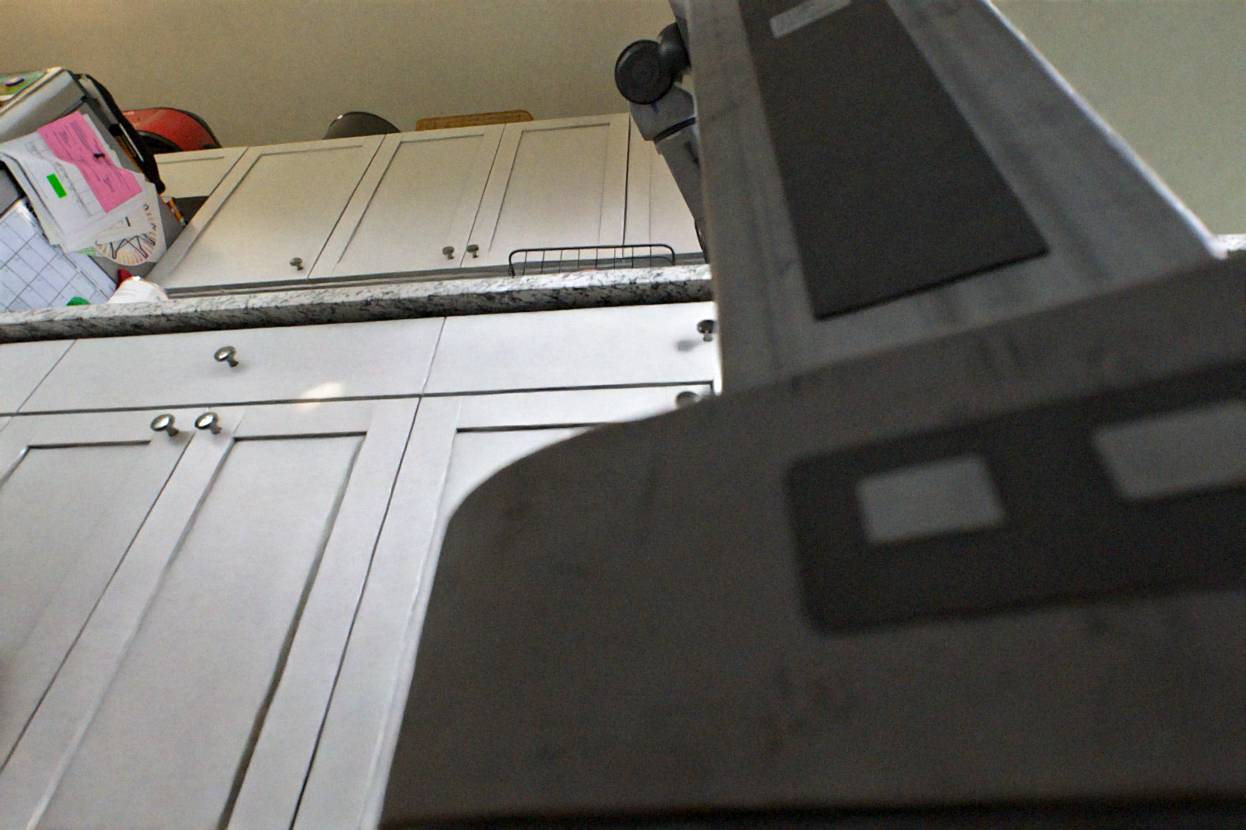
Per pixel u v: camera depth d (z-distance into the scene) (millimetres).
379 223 1693
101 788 592
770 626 131
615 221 1574
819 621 126
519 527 183
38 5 2177
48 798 589
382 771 578
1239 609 99
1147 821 91
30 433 895
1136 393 124
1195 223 198
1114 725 98
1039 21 2140
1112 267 201
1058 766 98
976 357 146
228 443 845
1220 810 89
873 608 123
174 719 626
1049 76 267
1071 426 126
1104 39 2179
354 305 966
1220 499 108
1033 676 106
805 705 119
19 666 670
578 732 136
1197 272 134
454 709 161
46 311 1022
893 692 114
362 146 1973
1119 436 120
